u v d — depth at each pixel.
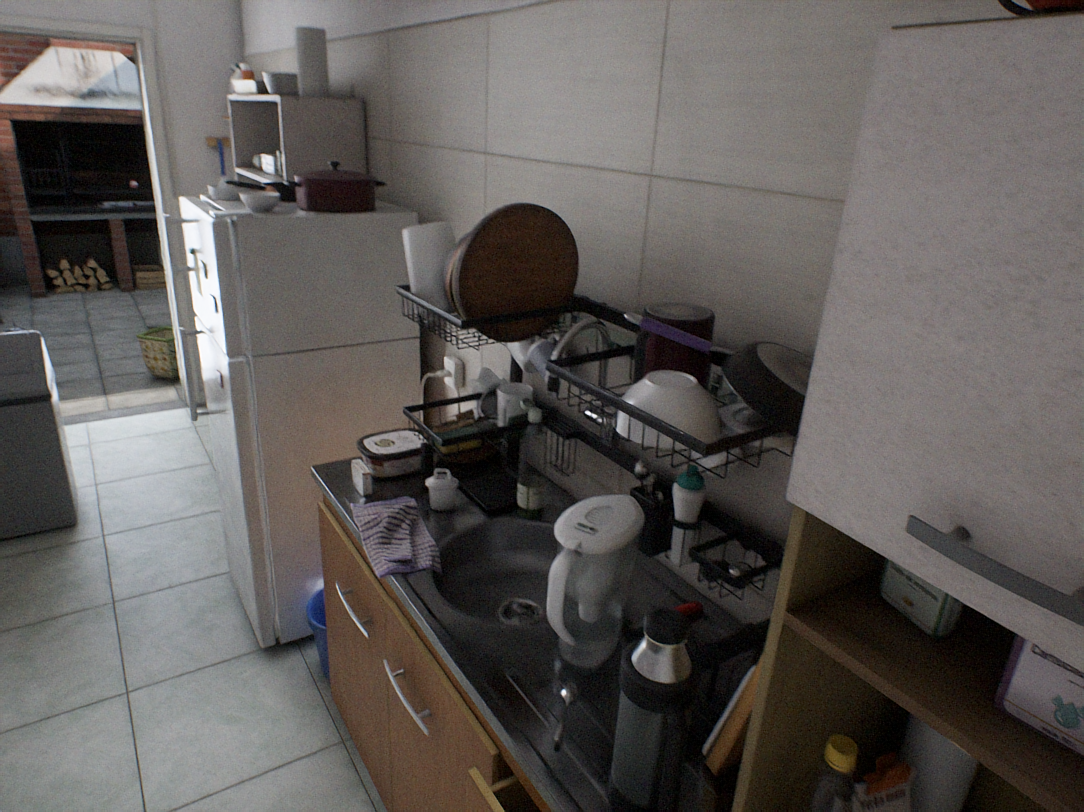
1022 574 0.508
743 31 1.189
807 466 0.699
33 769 2.029
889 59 0.569
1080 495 0.496
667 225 1.412
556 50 1.619
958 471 0.568
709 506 1.379
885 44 0.570
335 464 1.960
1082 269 0.475
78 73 6.423
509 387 1.840
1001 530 0.546
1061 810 0.568
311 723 2.228
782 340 1.224
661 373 1.123
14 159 6.261
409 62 2.258
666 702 0.907
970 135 0.524
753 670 0.978
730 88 1.230
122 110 6.557
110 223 6.802
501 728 1.143
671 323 1.181
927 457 0.589
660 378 1.102
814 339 1.170
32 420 2.948
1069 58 0.465
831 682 0.901
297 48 2.517
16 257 7.085
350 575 1.811
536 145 1.745
